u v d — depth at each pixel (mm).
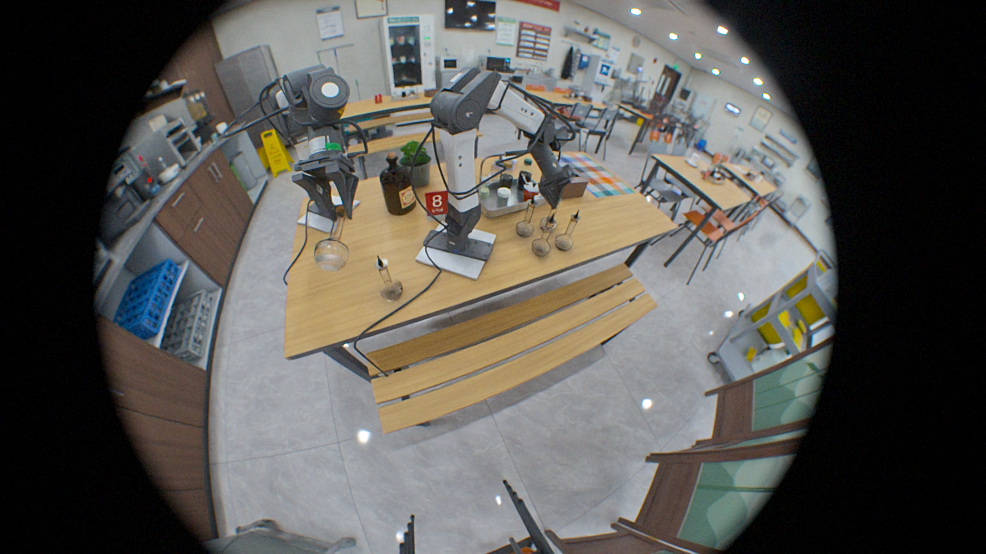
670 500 552
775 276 1771
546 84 3706
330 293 577
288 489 748
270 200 2166
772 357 803
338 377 1132
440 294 587
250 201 1877
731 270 1752
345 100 243
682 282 1608
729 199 1193
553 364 789
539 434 1002
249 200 1859
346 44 2400
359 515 735
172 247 870
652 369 1178
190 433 647
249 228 1874
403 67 3027
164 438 483
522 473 892
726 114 3865
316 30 2029
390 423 657
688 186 1284
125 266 690
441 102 344
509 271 638
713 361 1135
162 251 837
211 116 1410
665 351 1245
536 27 2959
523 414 1063
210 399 927
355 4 1934
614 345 1283
